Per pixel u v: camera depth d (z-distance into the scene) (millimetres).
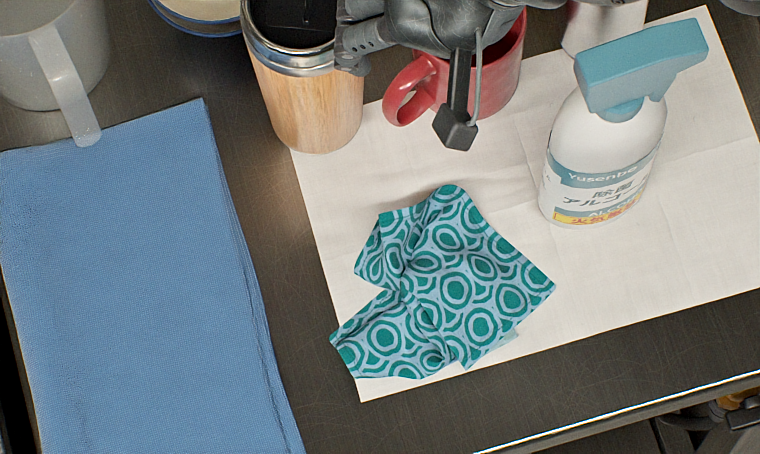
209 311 1407
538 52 1477
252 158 1452
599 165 1296
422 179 1443
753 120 1456
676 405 1407
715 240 1426
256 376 1390
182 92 1470
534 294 1412
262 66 1319
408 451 1379
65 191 1437
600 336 1405
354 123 1430
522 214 1434
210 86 1471
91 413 1383
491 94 1417
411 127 1457
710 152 1448
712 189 1439
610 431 2085
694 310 1410
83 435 1374
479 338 1389
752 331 1404
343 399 1392
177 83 1473
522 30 1375
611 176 1319
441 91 1414
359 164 1449
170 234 1428
